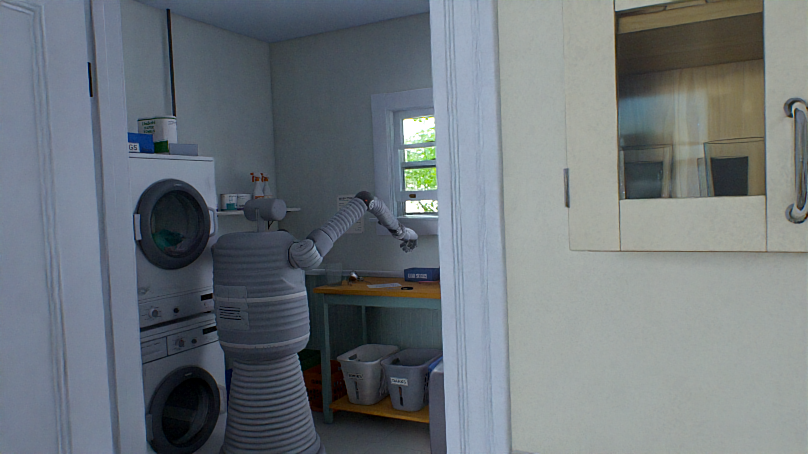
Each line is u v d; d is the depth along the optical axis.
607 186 0.650
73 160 1.443
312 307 4.636
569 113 0.664
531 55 0.993
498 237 1.016
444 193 1.056
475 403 1.056
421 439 3.633
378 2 3.814
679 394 0.919
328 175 4.502
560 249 0.990
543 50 0.984
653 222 0.631
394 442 3.605
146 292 2.882
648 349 0.936
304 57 4.539
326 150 4.497
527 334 1.024
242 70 4.418
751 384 0.874
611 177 0.648
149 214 2.850
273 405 2.904
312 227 4.598
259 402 2.887
